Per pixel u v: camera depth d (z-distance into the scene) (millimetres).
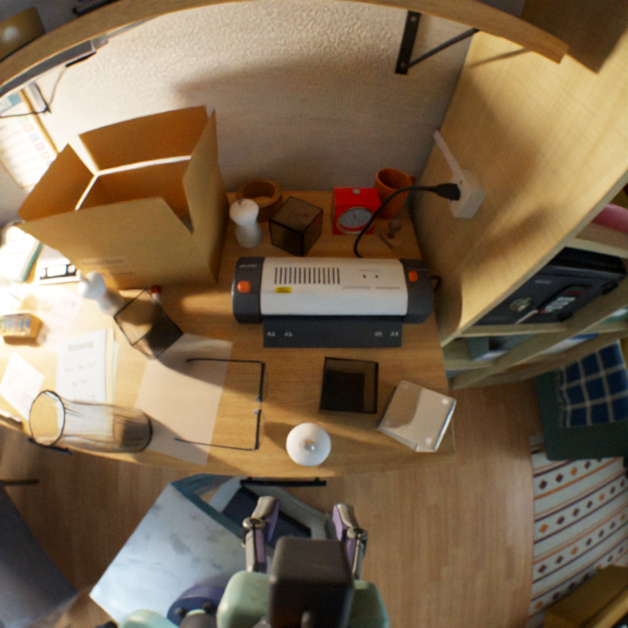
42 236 321
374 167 610
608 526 858
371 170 619
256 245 567
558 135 212
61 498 911
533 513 988
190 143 455
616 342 767
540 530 933
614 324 648
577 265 363
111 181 493
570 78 167
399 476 1113
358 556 100
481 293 405
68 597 454
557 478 1058
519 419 1226
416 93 436
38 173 487
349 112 484
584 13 104
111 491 983
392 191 541
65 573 706
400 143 547
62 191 383
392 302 456
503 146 314
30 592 332
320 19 317
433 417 359
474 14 127
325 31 337
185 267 470
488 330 576
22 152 415
